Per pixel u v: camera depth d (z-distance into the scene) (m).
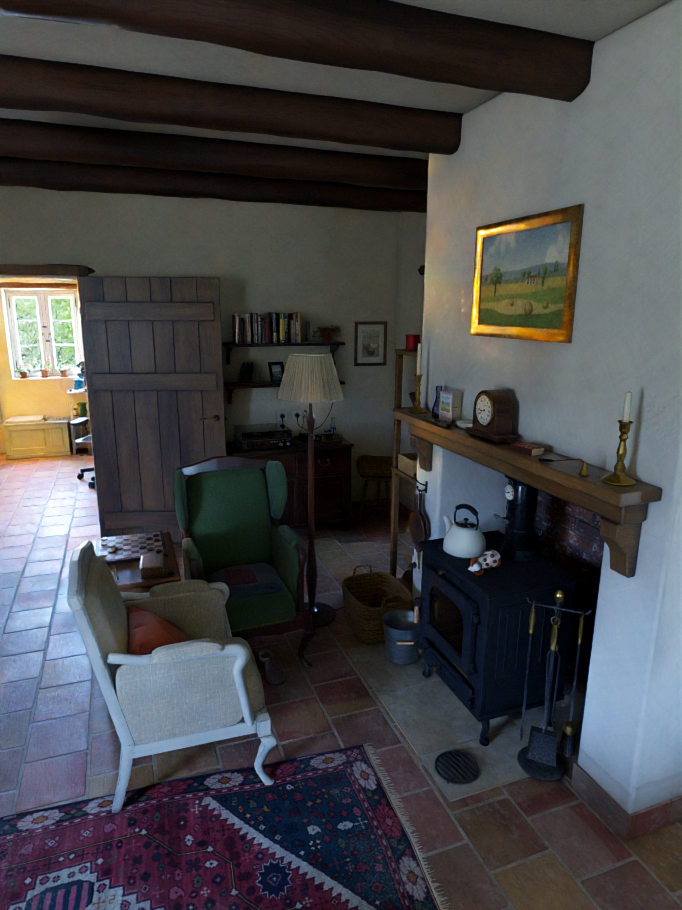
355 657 3.202
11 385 7.464
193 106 2.344
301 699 2.867
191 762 2.460
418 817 2.199
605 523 1.952
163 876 1.954
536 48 1.907
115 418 4.455
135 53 2.096
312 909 1.850
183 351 4.385
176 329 4.343
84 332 4.290
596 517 2.734
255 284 4.710
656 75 1.759
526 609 2.458
